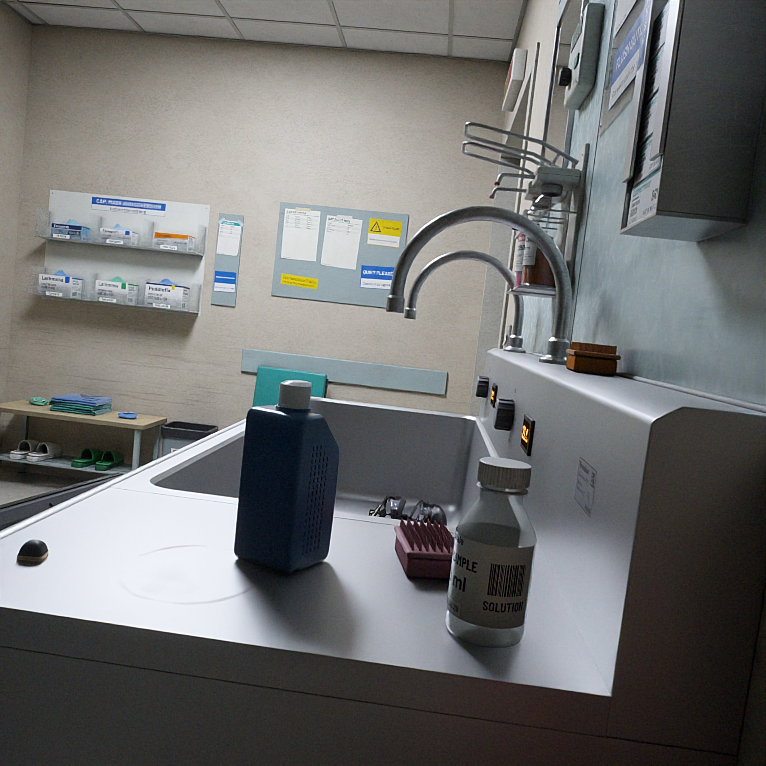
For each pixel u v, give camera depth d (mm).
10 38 3972
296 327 4156
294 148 4082
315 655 484
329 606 567
